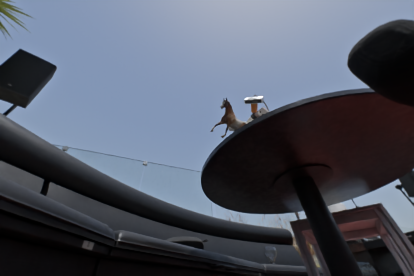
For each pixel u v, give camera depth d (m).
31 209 0.276
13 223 0.261
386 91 0.254
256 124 0.462
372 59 0.247
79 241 0.357
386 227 0.706
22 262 0.288
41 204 0.295
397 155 0.584
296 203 0.872
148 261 0.504
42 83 2.537
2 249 0.267
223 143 0.527
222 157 0.567
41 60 2.619
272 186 0.727
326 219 0.553
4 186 0.254
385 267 2.265
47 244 0.324
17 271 0.280
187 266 0.609
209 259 0.694
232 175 0.652
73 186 0.908
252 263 0.983
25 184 0.708
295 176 0.655
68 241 0.336
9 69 2.345
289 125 0.468
